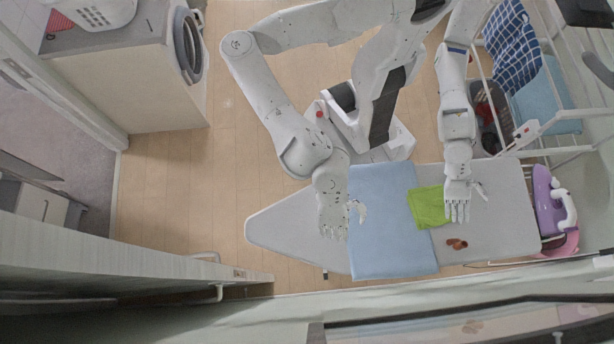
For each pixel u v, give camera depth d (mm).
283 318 713
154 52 1511
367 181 1231
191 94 1999
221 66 2430
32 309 1236
